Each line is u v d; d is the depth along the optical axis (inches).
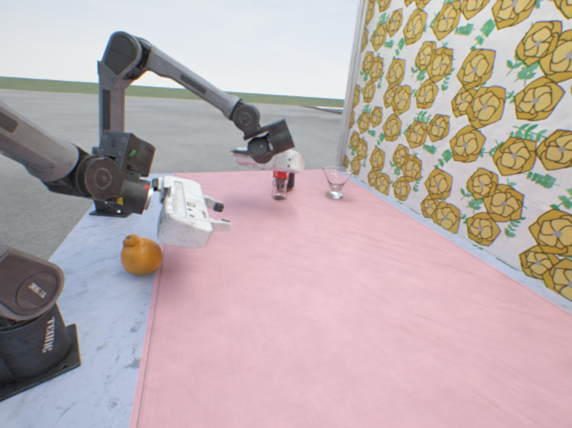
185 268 20.87
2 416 11.20
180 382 12.92
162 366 13.58
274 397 12.58
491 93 24.61
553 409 12.92
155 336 15.15
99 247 22.72
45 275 11.44
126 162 15.85
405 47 33.86
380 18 37.77
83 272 19.70
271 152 25.94
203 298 18.08
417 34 31.96
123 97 24.73
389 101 37.33
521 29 22.04
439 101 29.82
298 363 14.22
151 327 15.68
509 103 23.28
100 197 13.90
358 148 45.25
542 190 21.53
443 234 29.22
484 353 15.57
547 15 20.40
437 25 29.34
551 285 21.44
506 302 19.74
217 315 16.82
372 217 31.99
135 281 19.20
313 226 28.83
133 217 28.04
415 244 26.73
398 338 16.14
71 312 16.32
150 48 22.12
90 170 13.11
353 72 43.50
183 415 11.65
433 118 30.73
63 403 11.79
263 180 42.09
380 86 38.85
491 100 24.66
